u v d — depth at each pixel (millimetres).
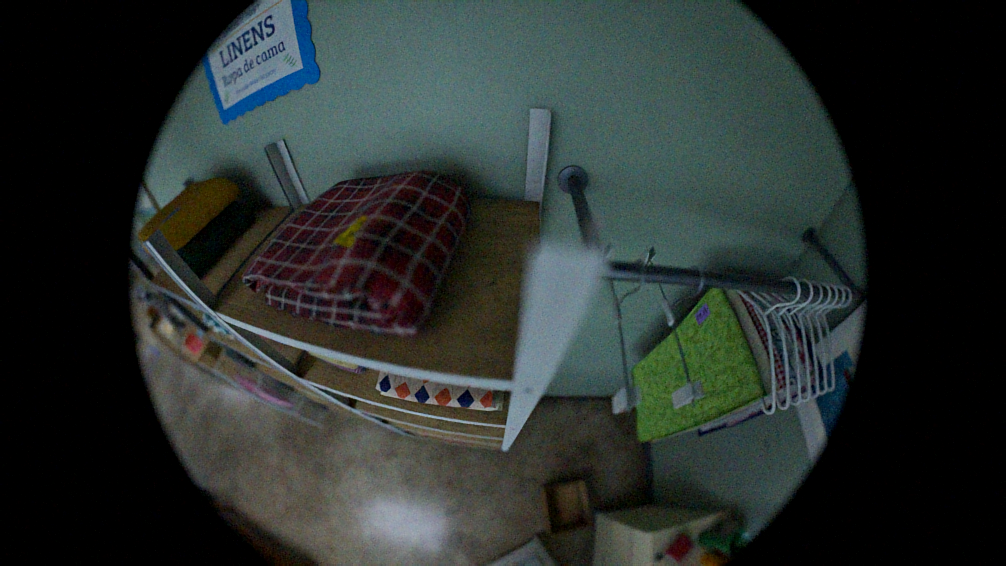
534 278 133
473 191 556
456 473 1343
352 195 428
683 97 325
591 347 1055
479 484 1295
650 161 441
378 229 304
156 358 1424
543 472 1346
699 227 534
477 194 562
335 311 298
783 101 239
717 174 419
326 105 398
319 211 395
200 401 1305
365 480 1240
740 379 380
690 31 227
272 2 187
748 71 235
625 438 1460
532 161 481
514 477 1329
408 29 295
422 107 414
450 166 513
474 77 367
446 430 822
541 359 209
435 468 1359
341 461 1306
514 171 509
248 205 616
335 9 242
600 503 1155
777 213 434
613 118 392
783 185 374
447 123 439
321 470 1226
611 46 291
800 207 393
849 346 264
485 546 991
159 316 1060
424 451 1439
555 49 314
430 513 1134
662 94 333
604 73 331
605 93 359
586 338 997
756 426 577
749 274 618
